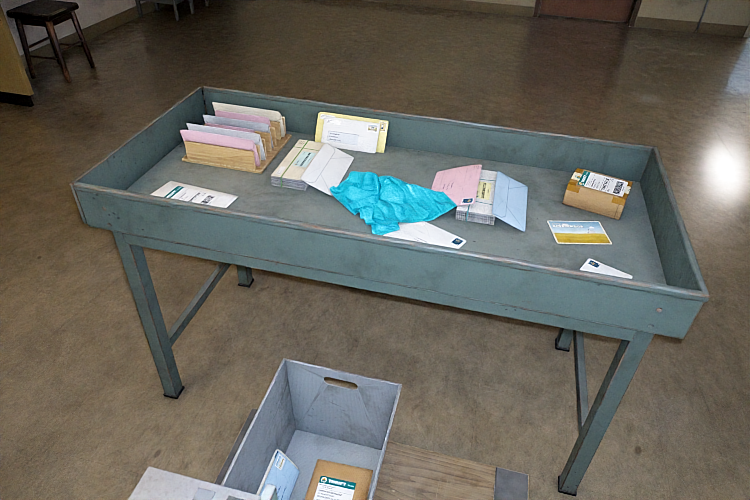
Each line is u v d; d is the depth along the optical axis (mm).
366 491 1511
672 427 1876
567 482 1643
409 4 6056
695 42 5302
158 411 1857
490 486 1548
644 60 4849
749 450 1818
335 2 6039
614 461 1768
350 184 1612
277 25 5309
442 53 4831
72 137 3370
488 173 1655
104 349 2062
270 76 4270
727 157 3450
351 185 1581
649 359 2113
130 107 3738
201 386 1943
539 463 1753
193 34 5004
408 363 2056
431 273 1262
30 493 1625
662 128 3756
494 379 2011
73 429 1794
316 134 1839
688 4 5436
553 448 1797
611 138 3611
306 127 1881
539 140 1708
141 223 1396
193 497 704
